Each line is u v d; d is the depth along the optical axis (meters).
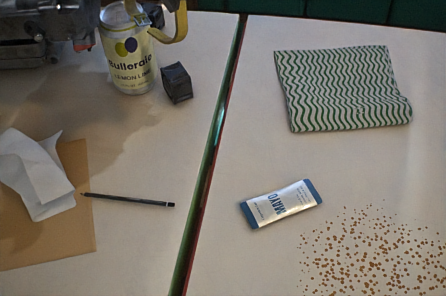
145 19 0.604
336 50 0.711
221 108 0.679
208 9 1.246
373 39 0.731
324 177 0.574
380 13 1.153
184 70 0.644
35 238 0.540
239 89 0.674
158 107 0.661
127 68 0.629
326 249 0.515
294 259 0.510
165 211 0.556
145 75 0.648
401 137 0.606
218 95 0.670
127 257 0.521
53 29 0.648
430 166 0.575
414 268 0.494
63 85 0.700
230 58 0.720
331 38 0.736
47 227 0.549
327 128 0.614
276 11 1.209
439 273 0.488
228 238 0.530
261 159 0.596
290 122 0.630
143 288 0.498
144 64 0.635
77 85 0.698
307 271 0.500
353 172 0.576
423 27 1.159
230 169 0.589
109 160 0.607
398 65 0.691
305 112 0.619
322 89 0.659
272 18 0.774
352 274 0.495
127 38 0.593
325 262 0.506
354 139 0.608
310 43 0.730
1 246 0.535
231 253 0.519
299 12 1.200
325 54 0.707
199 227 0.541
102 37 0.603
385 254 0.507
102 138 0.631
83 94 0.686
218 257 0.516
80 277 0.508
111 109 0.663
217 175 0.584
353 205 0.548
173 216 0.551
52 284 0.504
